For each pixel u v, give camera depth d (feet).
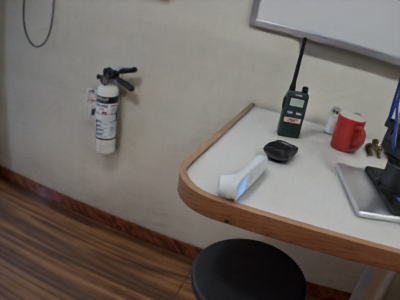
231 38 3.427
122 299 3.531
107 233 4.479
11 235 3.809
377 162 2.881
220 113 3.731
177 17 3.447
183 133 3.900
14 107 4.297
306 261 4.204
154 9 3.458
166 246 4.527
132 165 4.197
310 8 3.149
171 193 4.225
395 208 1.975
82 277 3.629
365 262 1.665
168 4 3.414
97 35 3.679
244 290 2.393
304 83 3.453
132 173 4.240
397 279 4.065
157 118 3.898
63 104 4.098
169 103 3.804
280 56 3.403
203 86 3.660
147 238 4.547
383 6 3.017
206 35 3.461
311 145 2.882
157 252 4.430
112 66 3.779
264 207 1.794
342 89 3.402
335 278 4.221
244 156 2.346
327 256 4.122
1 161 4.734
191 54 3.561
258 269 2.646
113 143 3.924
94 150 4.242
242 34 3.393
